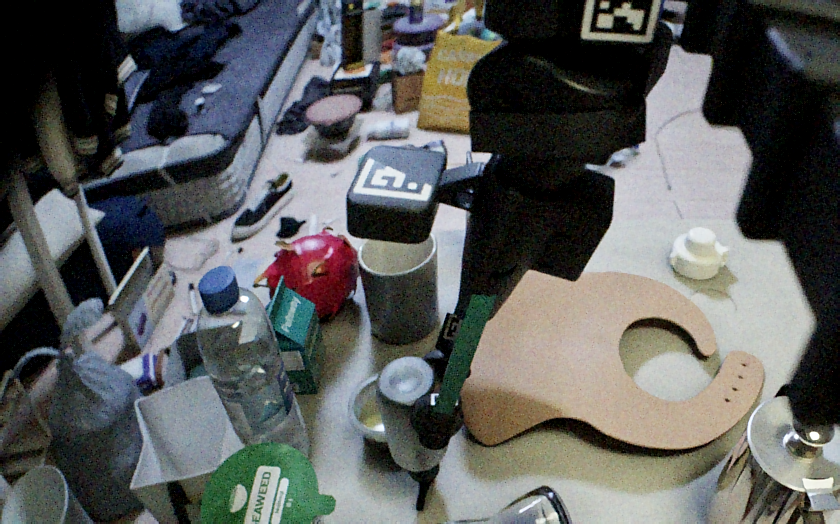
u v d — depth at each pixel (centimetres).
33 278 101.7
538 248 34.2
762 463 50.0
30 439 103.2
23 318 104.9
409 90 206.5
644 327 73.2
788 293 81.8
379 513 54.0
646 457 63.7
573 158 29.6
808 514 50.7
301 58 222.2
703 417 65.8
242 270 153.4
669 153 226.4
